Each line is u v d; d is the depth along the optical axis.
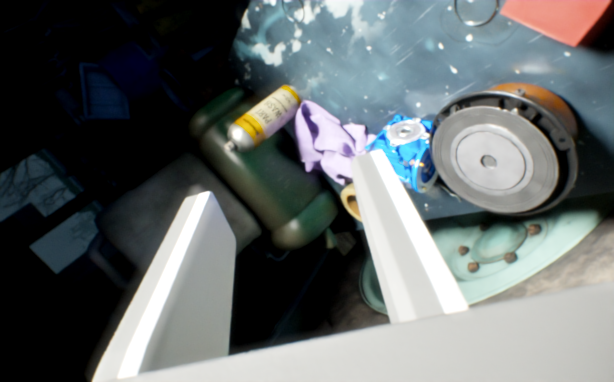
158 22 2.020
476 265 0.949
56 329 4.199
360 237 1.326
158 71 2.493
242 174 0.798
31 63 2.354
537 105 0.356
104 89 2.508
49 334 4.164
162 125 3.024
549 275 0.564
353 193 0.810
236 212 0.835
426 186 0.539
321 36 0.601
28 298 4.163
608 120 0.397
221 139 0.782
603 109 0.393
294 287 2.364
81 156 4.274
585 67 0.379
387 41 0.521
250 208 0.856
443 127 0.435
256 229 0.849
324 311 1.036
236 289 4.281
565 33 0.327
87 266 4.876
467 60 0.460
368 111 0.642
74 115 2.887
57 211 4.396
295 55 0.676
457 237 1.133
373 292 0.994
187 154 0.829
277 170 0.816
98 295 4.332
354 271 1.141
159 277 0.071
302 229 0.821
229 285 0.097
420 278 0.054
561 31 0.328
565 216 0.794
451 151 0.447
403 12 0.476
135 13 2.128
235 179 0.814
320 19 0.579
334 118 0.716
